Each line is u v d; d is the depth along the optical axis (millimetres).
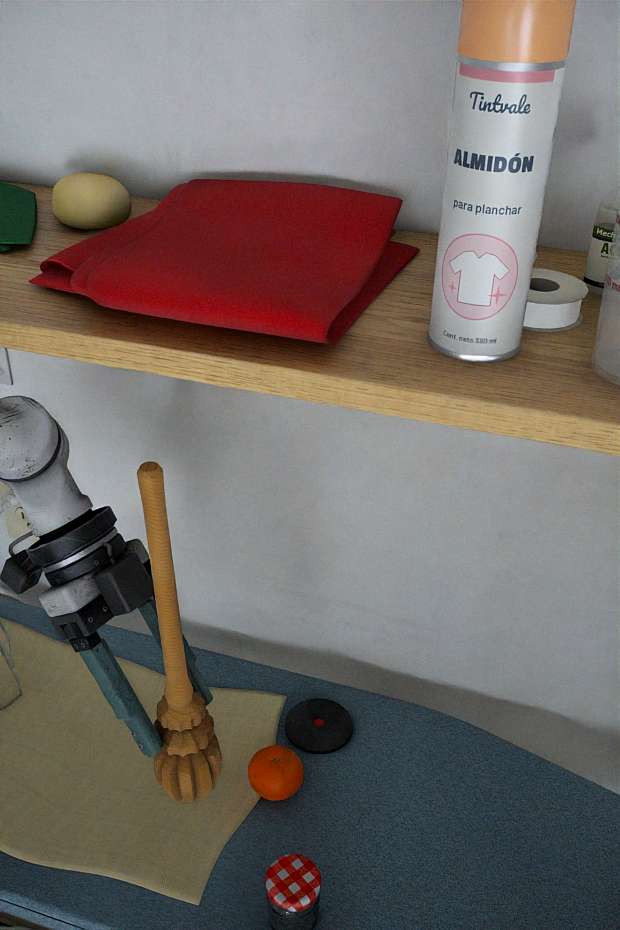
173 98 741
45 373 939
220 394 883
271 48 695
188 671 715
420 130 693
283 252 617
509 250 497
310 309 532
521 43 438
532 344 555
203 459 933
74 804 848
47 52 754
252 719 937
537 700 962
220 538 984
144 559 698
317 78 696
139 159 779
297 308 530
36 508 652
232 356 534
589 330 574
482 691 980
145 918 757
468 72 458
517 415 491
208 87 727
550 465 809
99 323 569
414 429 834
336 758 898
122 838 819
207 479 945
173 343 547
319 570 963
